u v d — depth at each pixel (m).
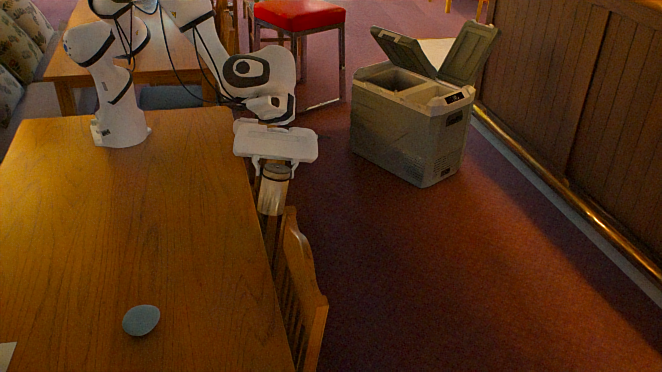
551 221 2.882
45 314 1.221
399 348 2.145
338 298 2.365
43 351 1.136
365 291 2.405
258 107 1.333
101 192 1.629
